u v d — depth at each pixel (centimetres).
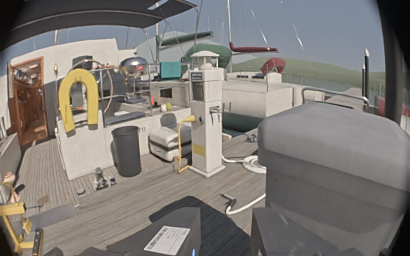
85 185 193.6
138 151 218.0
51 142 342.3
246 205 161.5
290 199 45.0
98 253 5.8
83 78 186.8
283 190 46.1
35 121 627.9
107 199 172.7
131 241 8.3
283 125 42.7
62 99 173.1
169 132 250.5
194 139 219.0
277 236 8.4
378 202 25.9
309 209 41.3
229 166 235.9
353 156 29.9
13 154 204.0
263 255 7.6
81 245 113.1
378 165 25.5
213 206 166.2
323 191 37.8
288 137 40.7
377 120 41.3
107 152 235.0
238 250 118.5
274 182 47.7
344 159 31.6
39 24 200.9
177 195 183.2
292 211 45.1
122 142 202.0
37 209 138.5
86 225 134.7
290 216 45.8
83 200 155.3
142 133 267.8
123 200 173.2
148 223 145.6
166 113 291.0
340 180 33.0
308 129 38.5
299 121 42.2
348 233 33.4
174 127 271.1
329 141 34.3
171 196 181.6
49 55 346.9
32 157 262.6
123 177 214.6
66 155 194.8
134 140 209.3
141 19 348.4
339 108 56.0
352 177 30.8
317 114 45.6
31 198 152.6
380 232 26.0
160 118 284.3
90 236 123.9
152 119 275.2
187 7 295.7
